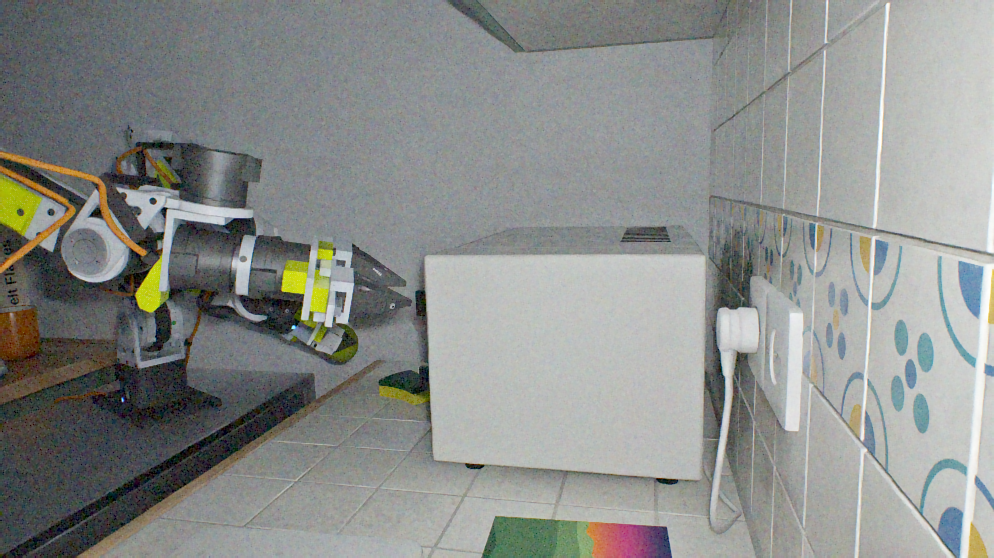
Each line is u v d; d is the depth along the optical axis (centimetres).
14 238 132.8
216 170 56.6
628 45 105.8
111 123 131.1
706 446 79.1
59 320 141.7
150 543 60.7
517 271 67.5
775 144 50.8
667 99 105.6
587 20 87.9
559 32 94.4
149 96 128.1
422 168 117.1
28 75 134.1
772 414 51.4
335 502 67.6
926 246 23.8
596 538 58.7
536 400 69.1
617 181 109.4
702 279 63.3
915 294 24.0
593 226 107.9
